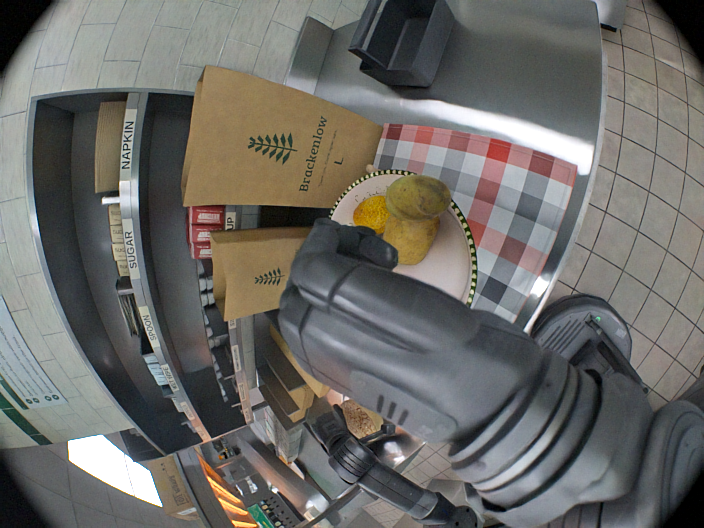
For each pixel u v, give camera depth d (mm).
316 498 581
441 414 54
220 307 401
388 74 301
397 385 64
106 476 578
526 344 53
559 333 647
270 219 643
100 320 355
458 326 58
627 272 529
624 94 323
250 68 399
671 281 328
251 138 250
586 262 692
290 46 423
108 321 383
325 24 431
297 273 78
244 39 337
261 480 2891
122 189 225
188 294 569
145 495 947
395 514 1866
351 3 417
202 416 692
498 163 264
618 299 569
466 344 56
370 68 330
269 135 265
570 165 189
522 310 269
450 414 53
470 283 215
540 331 713
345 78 438
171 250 483
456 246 300
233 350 549
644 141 332
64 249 202
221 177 253
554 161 205
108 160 204
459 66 259
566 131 180
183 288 550
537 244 244
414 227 273
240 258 360
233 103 206
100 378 263
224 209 393
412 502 260
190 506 386
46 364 203
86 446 568
